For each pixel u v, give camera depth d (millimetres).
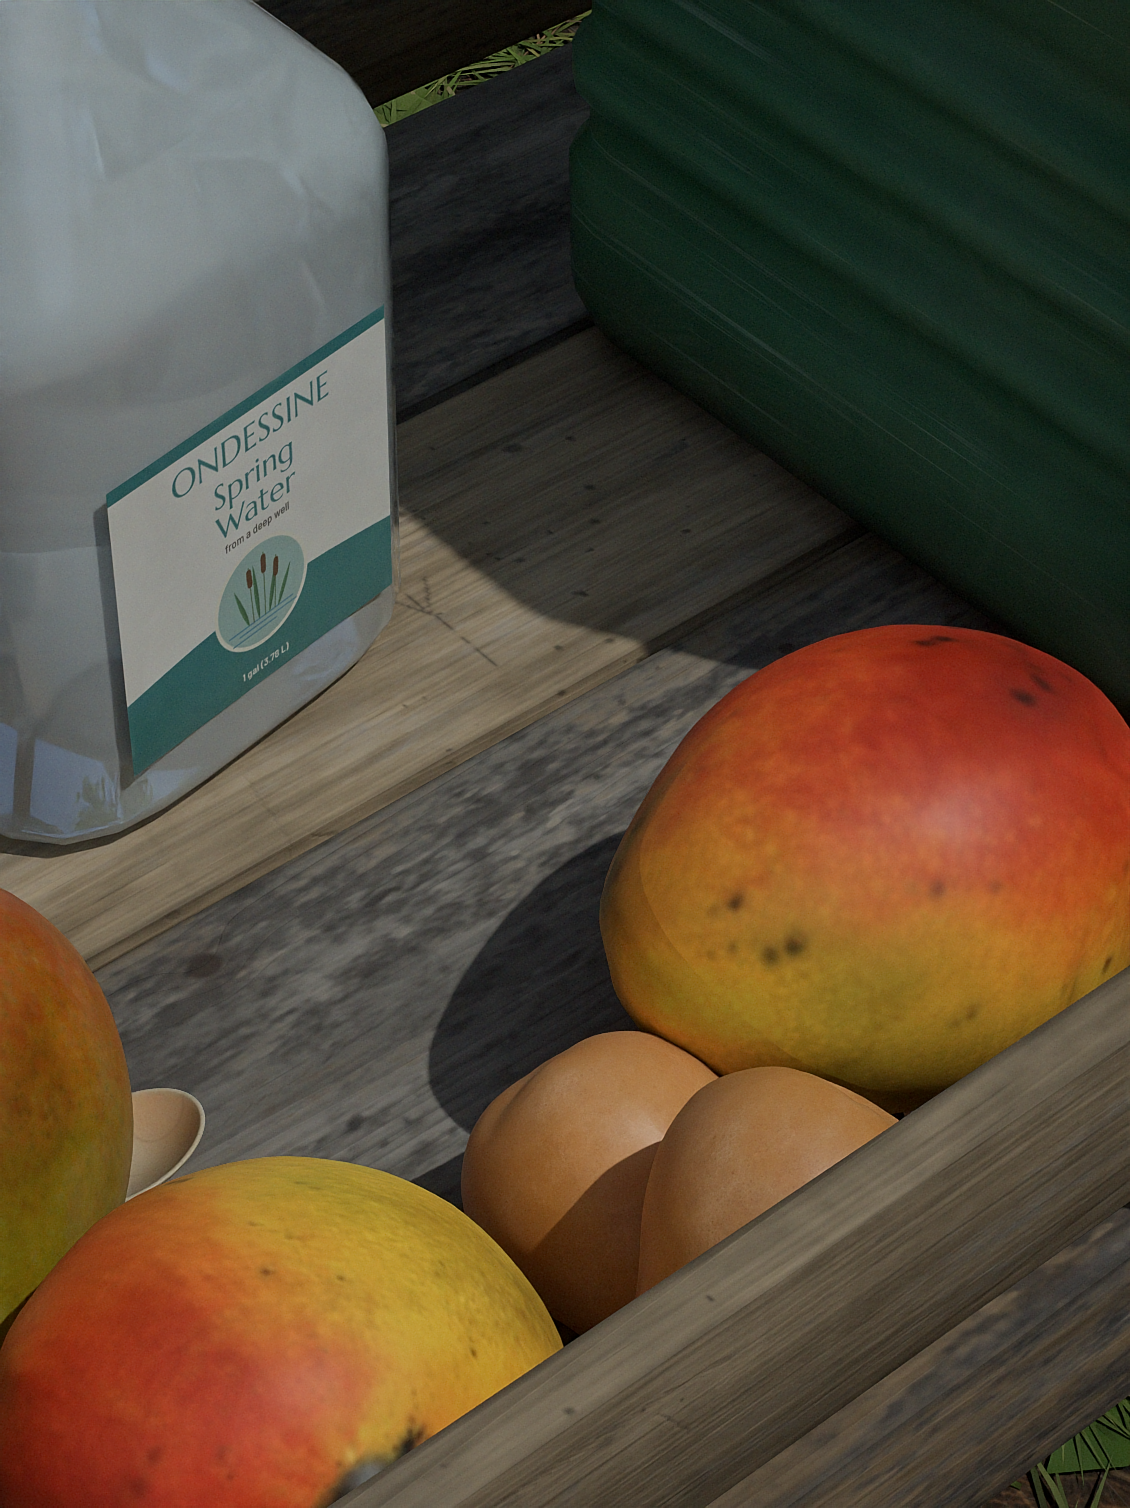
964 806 826
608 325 1102
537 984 932
